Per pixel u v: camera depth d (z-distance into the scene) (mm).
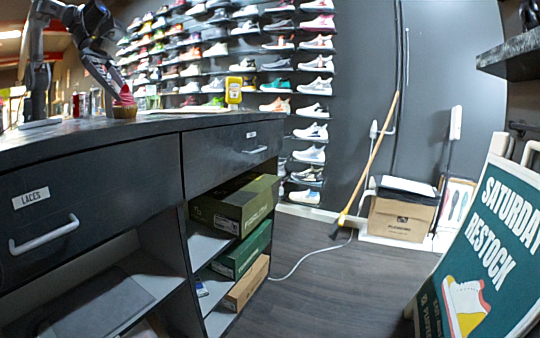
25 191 146
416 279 1175
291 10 1679
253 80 2037
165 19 2353
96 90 3732
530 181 311
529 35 172
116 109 389
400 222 1542
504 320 213
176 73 2414
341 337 837
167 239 502
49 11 286
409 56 1462
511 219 377
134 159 316
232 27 2091
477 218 603
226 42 2164
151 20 2494
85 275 398
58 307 261
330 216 2016
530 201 296
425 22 1294
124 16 2881
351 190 1972
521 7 168
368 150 1825
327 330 892
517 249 299
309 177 1978
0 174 112
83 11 301
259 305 1074
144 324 521
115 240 505
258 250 952
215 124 501
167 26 2456
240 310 868
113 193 284
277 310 1042
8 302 147
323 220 2056
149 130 332
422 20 1301
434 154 1555
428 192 1373
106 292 375
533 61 216
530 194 302
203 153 484
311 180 1974
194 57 2224
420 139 1591
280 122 896
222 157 557
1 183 111
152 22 2576
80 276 382
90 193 244
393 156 1735
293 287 1225
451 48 1249
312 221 2058
